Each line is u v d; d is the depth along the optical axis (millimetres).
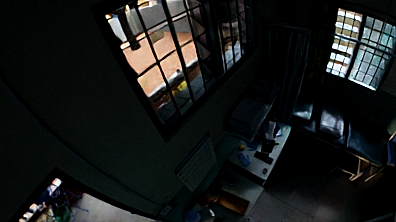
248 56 1163
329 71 1604
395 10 540
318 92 1865
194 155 1038
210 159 1271
